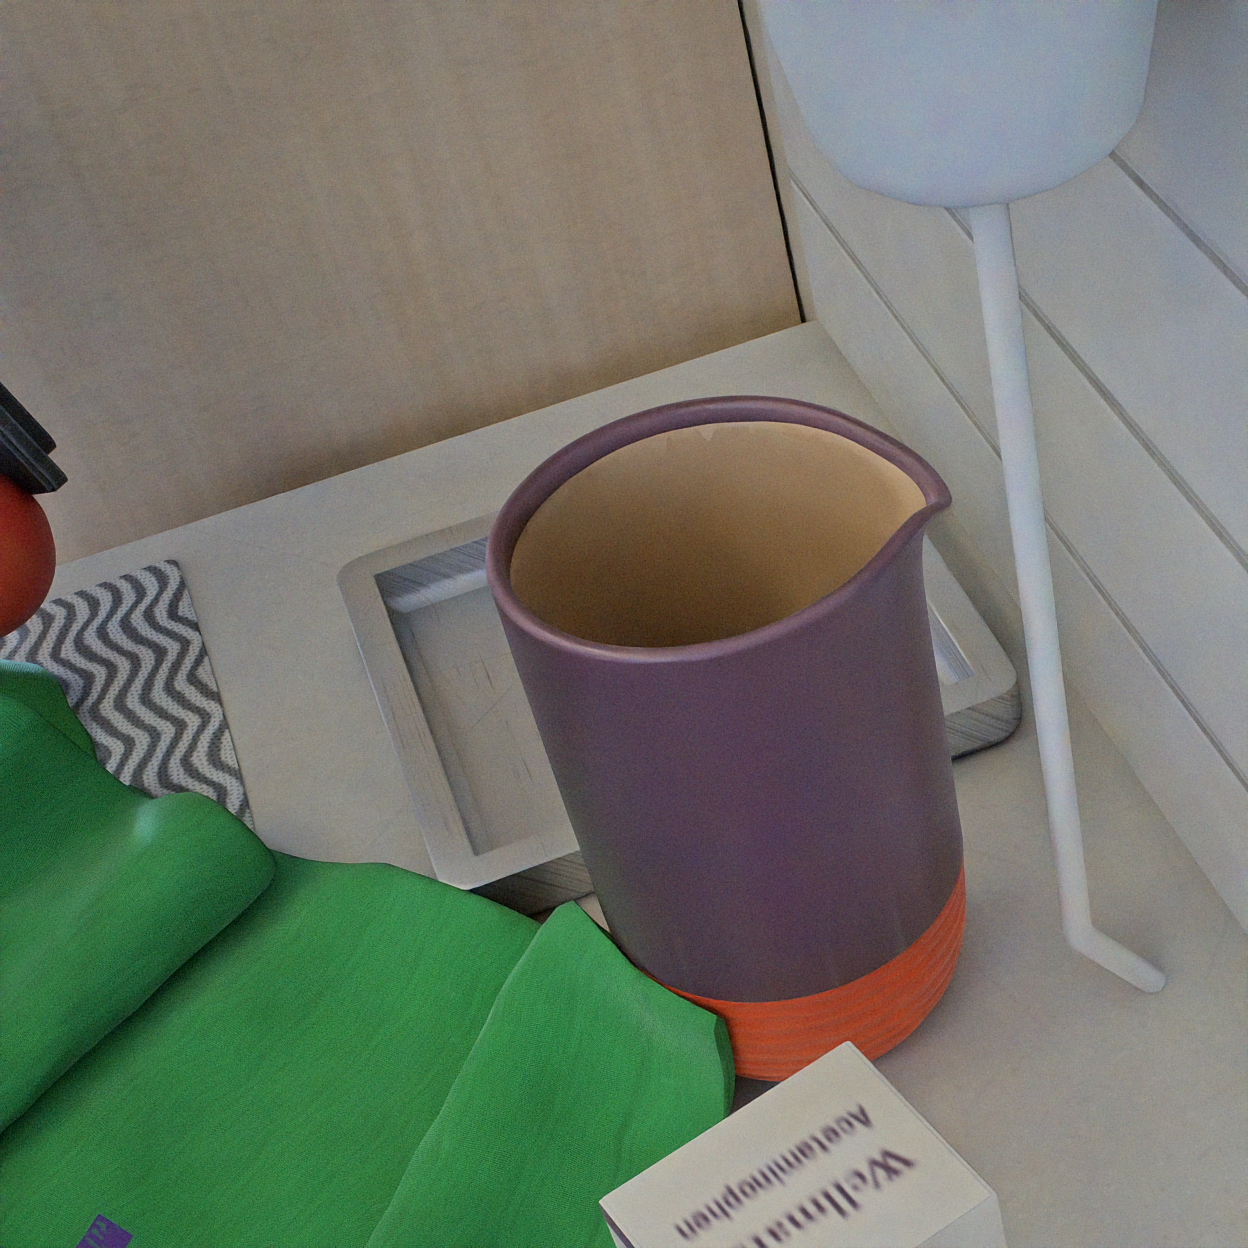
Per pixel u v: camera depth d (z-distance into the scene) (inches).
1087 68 14.93
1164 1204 21.95
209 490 34.15
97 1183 23.07
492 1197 21.81
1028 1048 23.48
